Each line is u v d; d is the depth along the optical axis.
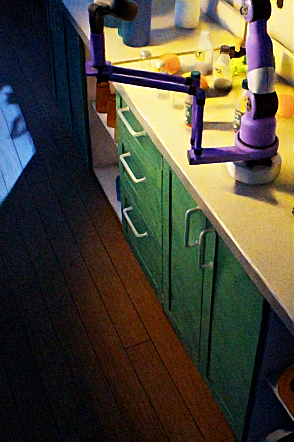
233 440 1.831
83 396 1.864
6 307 2.099
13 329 2.026
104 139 2.626
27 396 1.823
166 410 1.879
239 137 1.470
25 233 2.429
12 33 4.000
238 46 2.026
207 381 1.844
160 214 1.829
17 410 1.777
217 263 1.513
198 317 1.750
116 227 2.555
